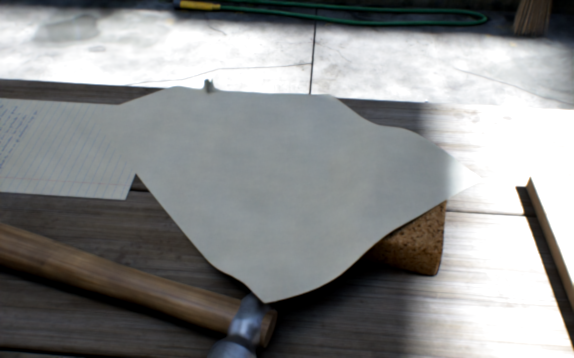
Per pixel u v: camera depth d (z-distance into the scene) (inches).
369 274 16.15
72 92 22.37
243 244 16.81
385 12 96.38
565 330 14.92
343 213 16.72
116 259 16.41
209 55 85.65
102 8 95.95
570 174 19.32
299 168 19.27
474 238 17.18
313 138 20.40
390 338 14.68
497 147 20.30
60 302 15.32
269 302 14.42
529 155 20.01
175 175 18.97
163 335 14.64
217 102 21.95
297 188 18.56
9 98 22.02
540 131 21.00
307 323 14.96
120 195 18.24
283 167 19.30
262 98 22.09
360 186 17.23
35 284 15.74
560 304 15.51
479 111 21.85
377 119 21.39
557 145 20.43
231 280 15.93
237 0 97.76
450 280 16.04
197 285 15.79
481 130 21.00
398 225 15.79
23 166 19.16
